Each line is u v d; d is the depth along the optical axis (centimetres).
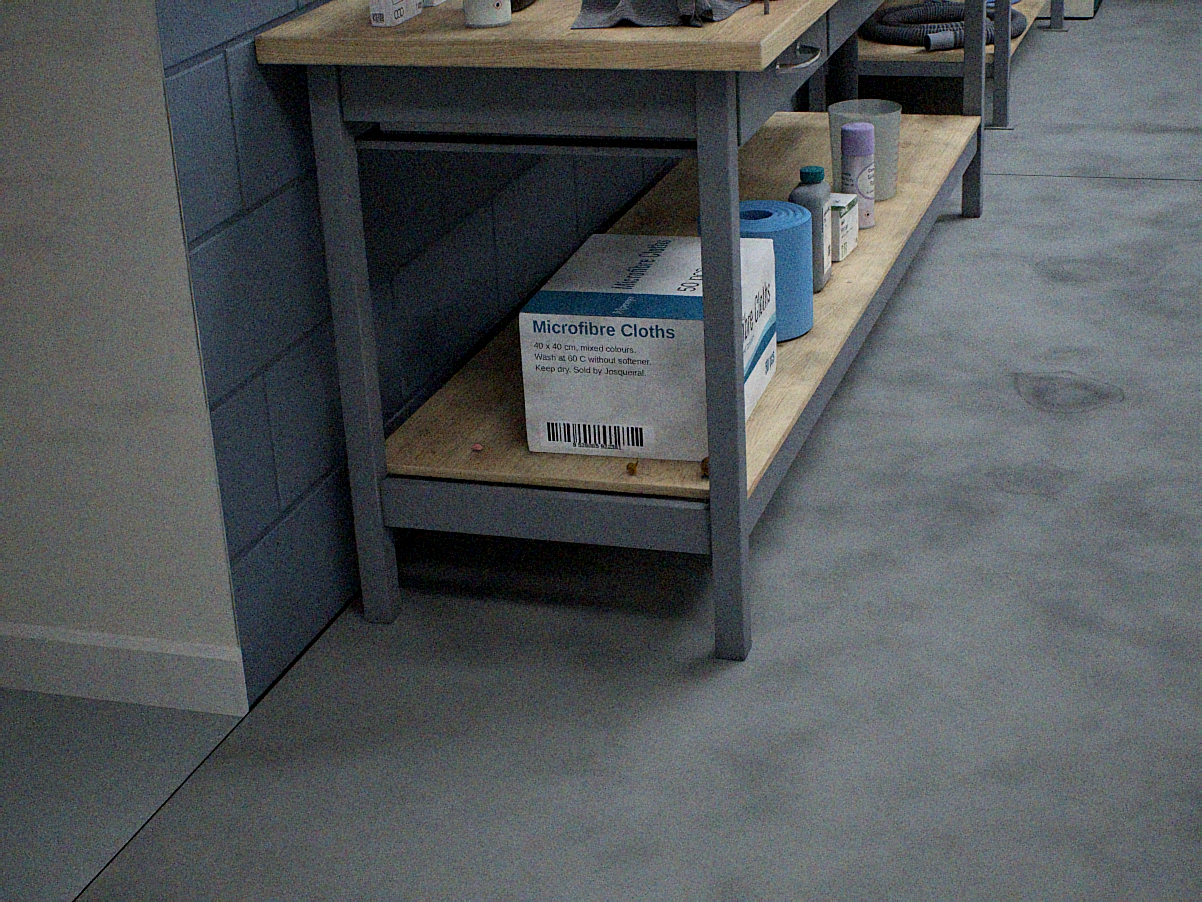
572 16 284.3
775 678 297.6
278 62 283.8
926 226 432.9
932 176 444.2
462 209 360.2
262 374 294.5
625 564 334.6
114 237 273.9
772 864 254.8
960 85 626.7
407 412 344.0
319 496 314.2
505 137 291.7
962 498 351.1
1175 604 311.8
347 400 306.5
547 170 399.8
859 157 405.9
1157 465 359.4
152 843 266.6
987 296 446.4
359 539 315.1
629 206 451.1
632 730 286.3
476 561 338.7
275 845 264.7
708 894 249.8
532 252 395.2
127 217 272.2
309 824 268.8
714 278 281.4
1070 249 473.4
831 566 329.9
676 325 300.7
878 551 334.0
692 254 328.3
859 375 407.0
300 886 256.0
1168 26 687.9
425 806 271.3
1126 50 658.3
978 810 263.4
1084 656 298.6
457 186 357.3
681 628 313.3
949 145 466.9
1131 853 252.9
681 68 266.7
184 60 267.3
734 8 282.5
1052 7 688.4
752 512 304.8
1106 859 252.0
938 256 473.9
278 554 302.5
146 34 261.2
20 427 290.5
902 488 356.2
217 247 278.8
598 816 266.8
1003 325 429.0
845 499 353.3
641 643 309.5
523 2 289.3
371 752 284.6
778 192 439.2
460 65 275.8
